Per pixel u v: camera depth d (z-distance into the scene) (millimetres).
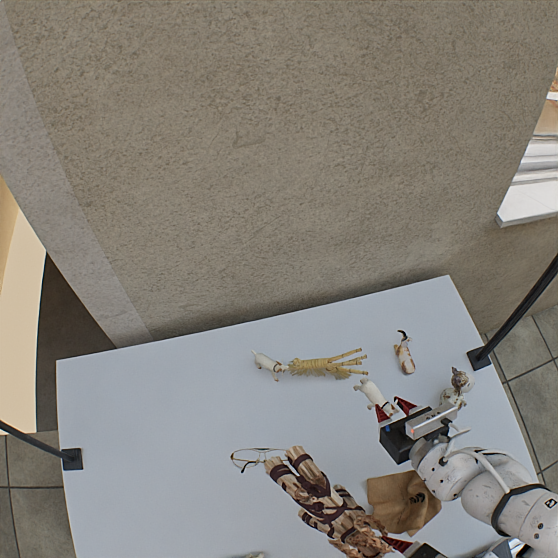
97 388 985
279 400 975
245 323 1100
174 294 985
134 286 920
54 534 1312
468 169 866
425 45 578
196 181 723
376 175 822
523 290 1593
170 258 875
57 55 445
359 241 996
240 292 1049
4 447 1534
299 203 838
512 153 849
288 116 656
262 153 709
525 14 525
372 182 836
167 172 688
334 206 871
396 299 1135
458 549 723
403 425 645
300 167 758
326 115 671
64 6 387
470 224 1056
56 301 2044
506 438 880
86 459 868
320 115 668
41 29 400
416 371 1008
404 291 1150
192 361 1036
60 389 977
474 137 784
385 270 1138
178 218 786
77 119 545
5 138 517
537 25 545
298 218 875
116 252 814
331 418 945
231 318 1142
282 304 1147
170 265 894
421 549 412
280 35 526
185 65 531
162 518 795
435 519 778
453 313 1104
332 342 1064
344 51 569
